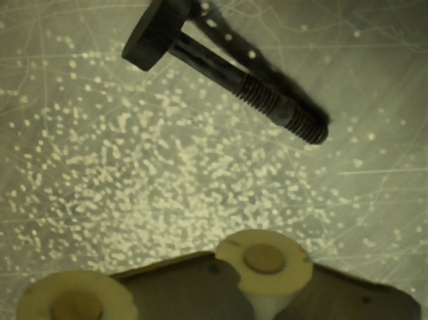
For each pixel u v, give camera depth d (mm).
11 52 190
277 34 172
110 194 207
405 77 171
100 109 193
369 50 169
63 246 222
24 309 85
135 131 195
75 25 182
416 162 181
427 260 196
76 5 179
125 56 165
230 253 96
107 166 203
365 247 198
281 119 175
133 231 213
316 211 195
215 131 189
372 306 93
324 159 187
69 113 196
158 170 199
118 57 184
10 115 201
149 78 185
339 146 184
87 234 217
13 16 185
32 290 87
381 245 196
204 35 176
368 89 174
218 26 174
